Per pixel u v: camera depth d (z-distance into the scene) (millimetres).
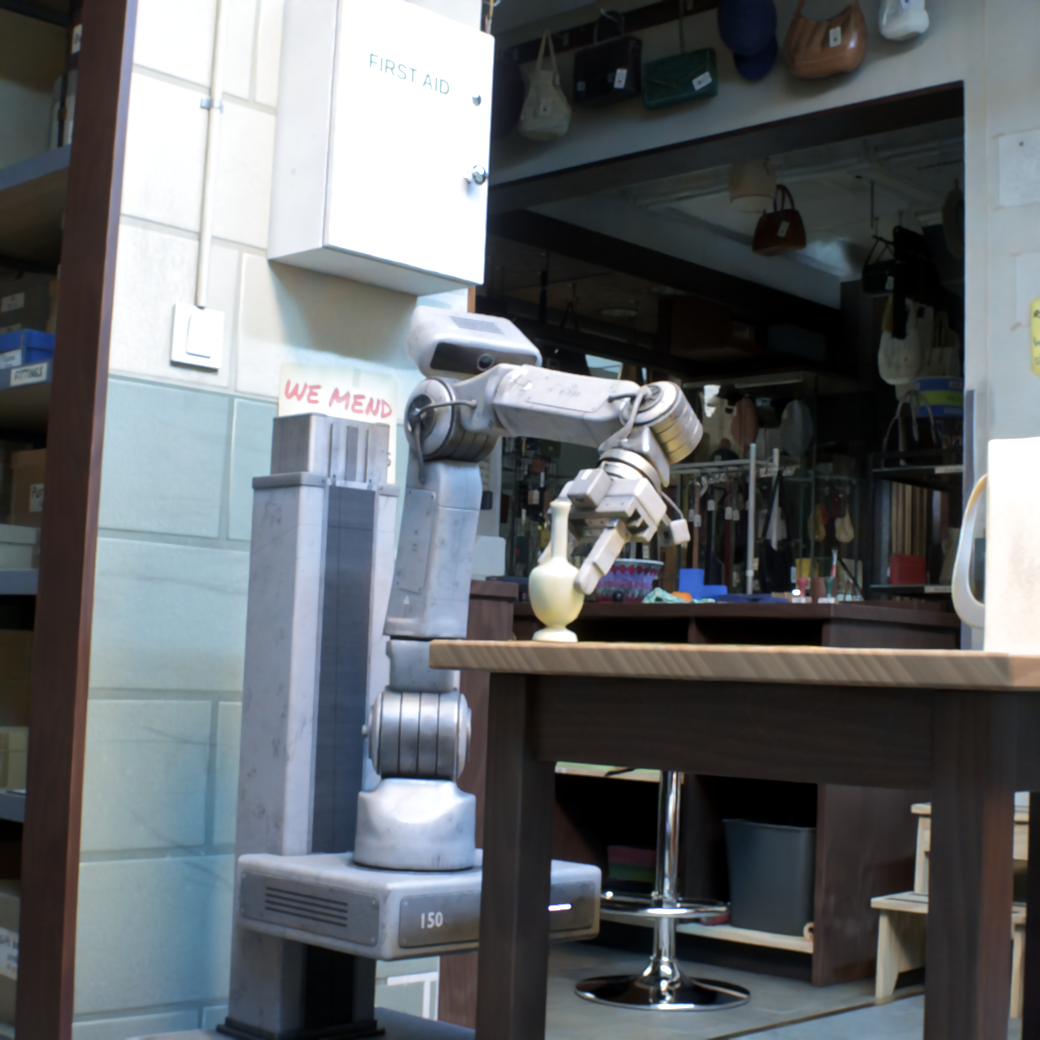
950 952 1338
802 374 8484
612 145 5400
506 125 5577
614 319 9490
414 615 2046
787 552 6546
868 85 4745
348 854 2156
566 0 5515
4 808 2689
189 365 2495
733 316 9281
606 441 1787
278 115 2625
